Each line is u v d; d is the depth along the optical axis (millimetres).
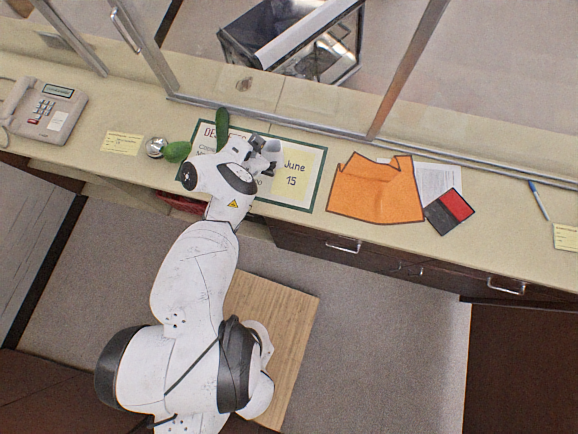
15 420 1062
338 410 1602
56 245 1807
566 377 1014
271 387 650
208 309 377
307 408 1605
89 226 1906
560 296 1008
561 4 2434
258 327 979
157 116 1049
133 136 1025
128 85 1088
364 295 1774
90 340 1709
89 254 1854
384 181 965
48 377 1415
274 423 931
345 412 1599
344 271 1816
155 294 366
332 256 1498
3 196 1433
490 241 913
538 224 928
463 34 2348
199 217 1798
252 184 659
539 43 2318
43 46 1142
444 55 2289
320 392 1627
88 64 1037
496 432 1253
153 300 367
